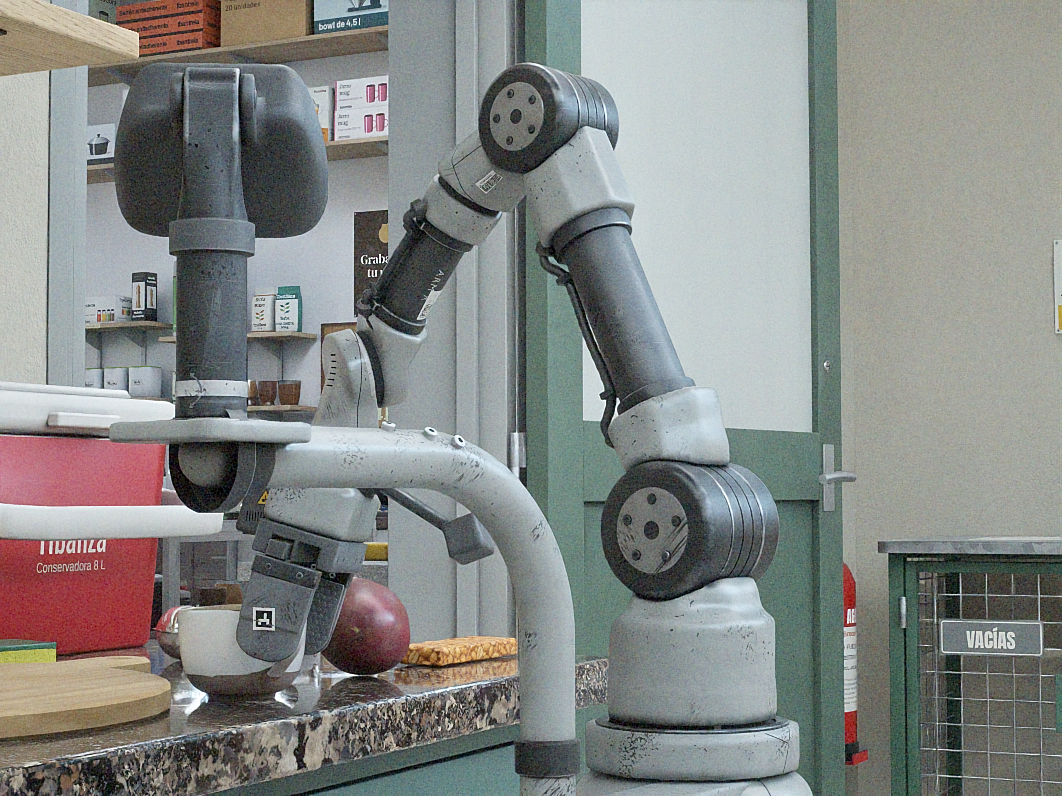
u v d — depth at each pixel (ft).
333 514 3.899
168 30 25.703
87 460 5.209
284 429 2.506
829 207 11.621
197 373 2.503
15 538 4.722
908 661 12.444
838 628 11.542
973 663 13.744
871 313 14.187
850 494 14.079
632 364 3.579
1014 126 13.778
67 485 5.140
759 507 3.536
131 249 27.019
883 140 14.202
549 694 2.949
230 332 2.516
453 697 4.273
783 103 11.288
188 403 2.505
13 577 4.964
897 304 14.103
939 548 12.287
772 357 11.081
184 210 2.523
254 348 26.025
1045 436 13.587
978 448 13.794
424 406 9.474
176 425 2.443
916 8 14.134
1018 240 13.731
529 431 9.241
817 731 11.351
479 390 9.342
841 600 11.585
